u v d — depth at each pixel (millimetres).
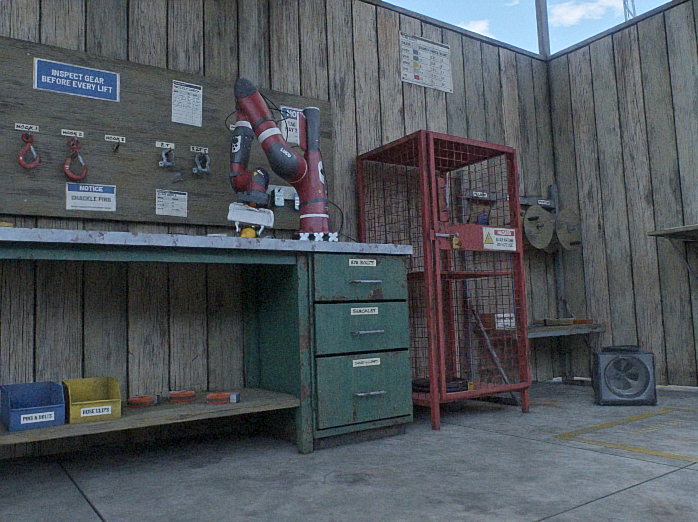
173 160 2753
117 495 1943
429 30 3908
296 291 2501
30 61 2485
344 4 3522
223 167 2940
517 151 4300
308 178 2702
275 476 2114
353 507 1746
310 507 1760
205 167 2886
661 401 3382
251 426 2846
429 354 2867
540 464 2142
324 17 3428
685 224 3706
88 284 2564
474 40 4153
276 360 2749
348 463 2262
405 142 3076
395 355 2712
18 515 1766
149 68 2775
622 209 4063
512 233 3233
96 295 2578
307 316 2502
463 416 3161
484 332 3671
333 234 2584
